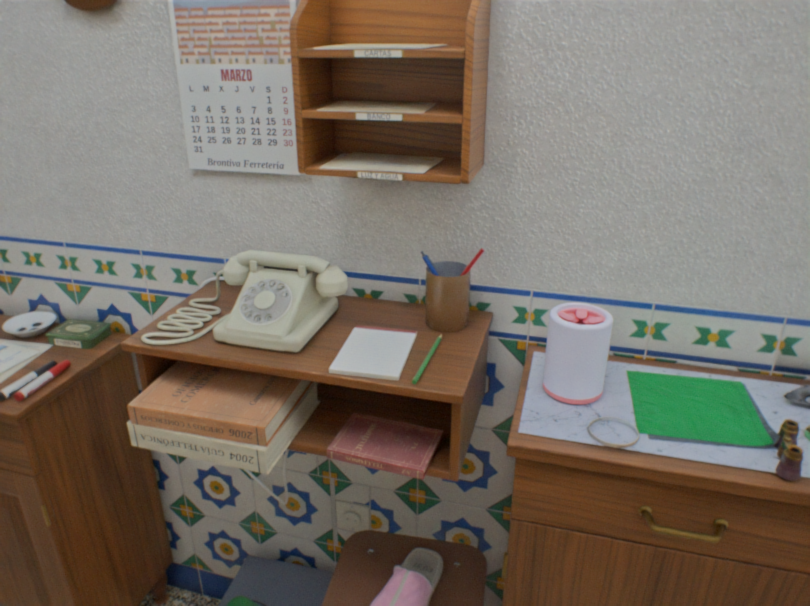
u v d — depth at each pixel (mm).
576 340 899
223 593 1682
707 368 1041
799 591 834
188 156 1186
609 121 960
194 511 1584
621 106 947
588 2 906
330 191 1142
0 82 1262
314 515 1464
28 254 1414
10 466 1195
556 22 929
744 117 904
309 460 1402
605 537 893
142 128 1206
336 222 1162
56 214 1351
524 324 1125
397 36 998
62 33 1177
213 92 1120
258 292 1042
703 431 874
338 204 1147
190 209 1244
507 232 1075
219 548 1612
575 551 916
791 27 844
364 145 1084
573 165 1001
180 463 1530
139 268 1333
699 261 1000
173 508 1605
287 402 1033
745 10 853
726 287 1003
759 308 1000
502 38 959
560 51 942
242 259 1088
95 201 1306
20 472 1194
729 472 800
